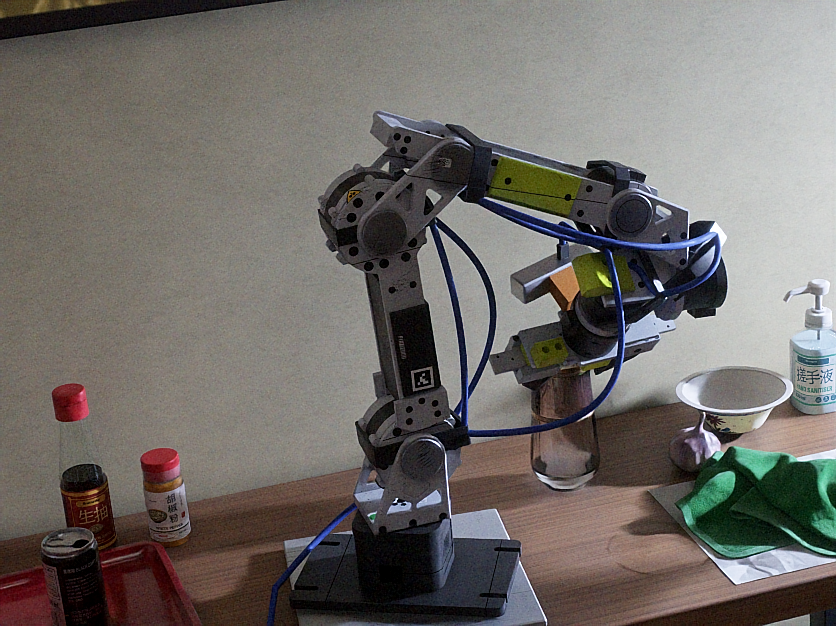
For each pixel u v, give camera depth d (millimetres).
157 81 1757
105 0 1685
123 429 1876
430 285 1921
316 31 1786
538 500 1860
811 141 1996
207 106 1781
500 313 1958
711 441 1884
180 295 1842
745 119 1962
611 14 1872
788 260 2042
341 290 1893
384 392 1670
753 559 1712
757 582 1674
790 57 1952
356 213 1531
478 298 1943
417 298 1577
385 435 1616
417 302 1578
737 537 1749
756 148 1979
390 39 1812
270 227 1845
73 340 1825
